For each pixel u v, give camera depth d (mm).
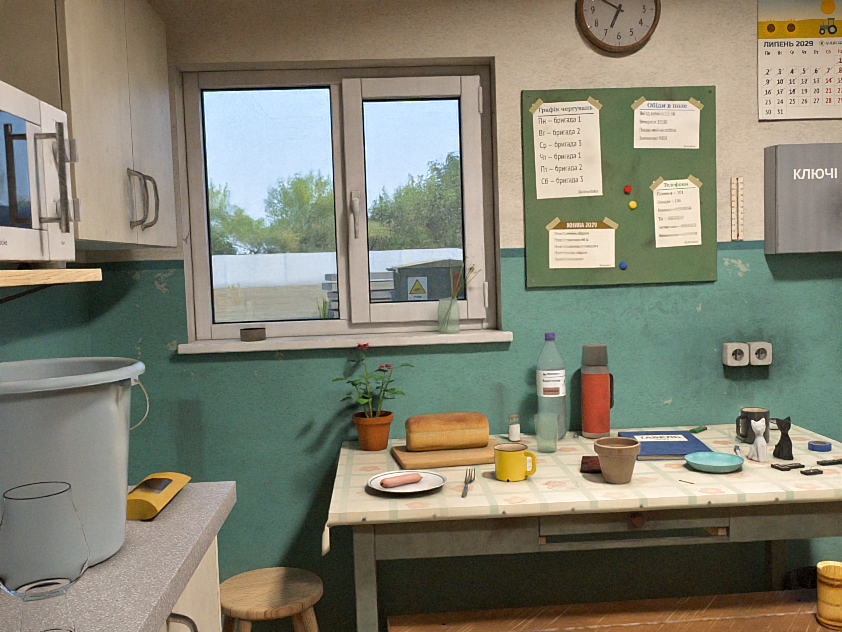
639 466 2155
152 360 2556
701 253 2603
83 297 2493
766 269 2631
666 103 2565
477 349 2604
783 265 2633
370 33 2522
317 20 2512
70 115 1605
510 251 2588
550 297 2604
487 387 2614
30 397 1026
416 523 1918
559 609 2010
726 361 2605
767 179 2585
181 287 2546
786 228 2532
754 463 2145
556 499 1887
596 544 1943
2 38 1588
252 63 2534
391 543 1918
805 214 2532
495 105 2575
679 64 2576
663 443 2336
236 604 2084
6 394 1018
